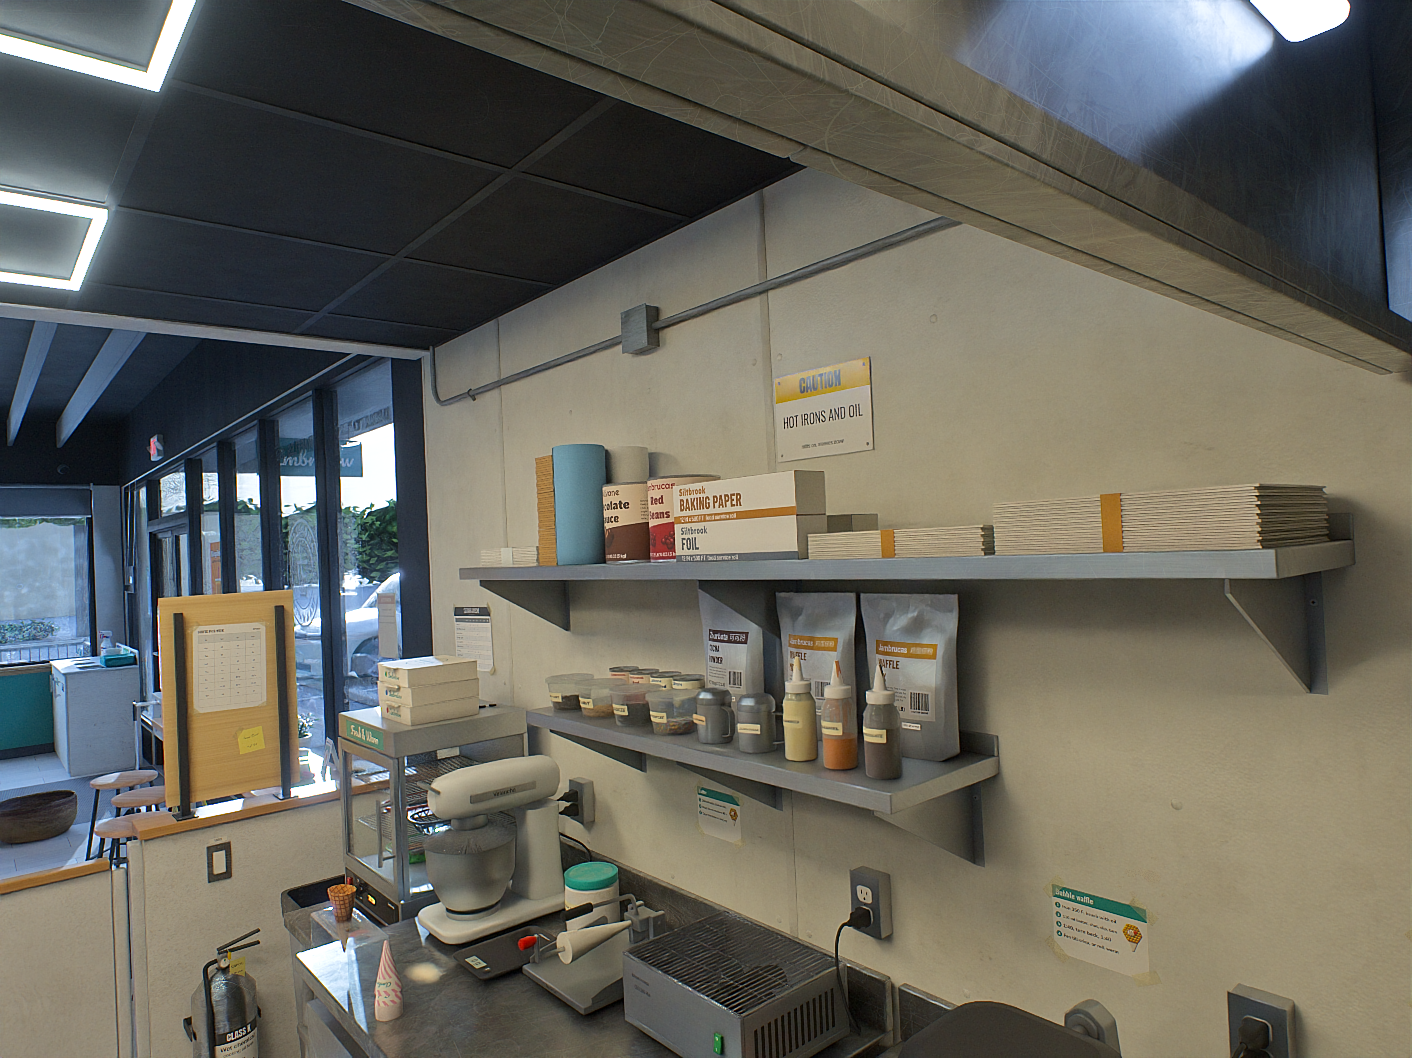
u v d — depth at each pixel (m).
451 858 2.103
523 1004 1.806
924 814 1.443
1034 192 0.438
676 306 2.126
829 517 1.591
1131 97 0.597
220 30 1.245
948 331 1.548
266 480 5.164
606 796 2.406
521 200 1.901
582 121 1.558
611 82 0.317
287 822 2.908
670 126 1.597
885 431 1.658
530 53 0.296
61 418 8.673
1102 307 1.340
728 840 2.024
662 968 1.627
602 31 0.285
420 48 1.315
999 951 1.498
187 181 1.727
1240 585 0.993
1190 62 0.671
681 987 1.562
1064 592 1.397
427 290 2.508
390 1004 1.768
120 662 8.222
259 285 2.392
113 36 1.245
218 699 2.846
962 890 1.552
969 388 1.519
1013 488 1.460
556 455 2.050
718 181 1.849
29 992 2.485
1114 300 1.326
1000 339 1.472
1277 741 1.173
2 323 5.539
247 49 1.295
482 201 1.896
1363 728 1.100
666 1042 1.599
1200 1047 1.255
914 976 1.635
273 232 2.015
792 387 1.833
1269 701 1.180
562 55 0.299
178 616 2.762
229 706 2.866
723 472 2.010
